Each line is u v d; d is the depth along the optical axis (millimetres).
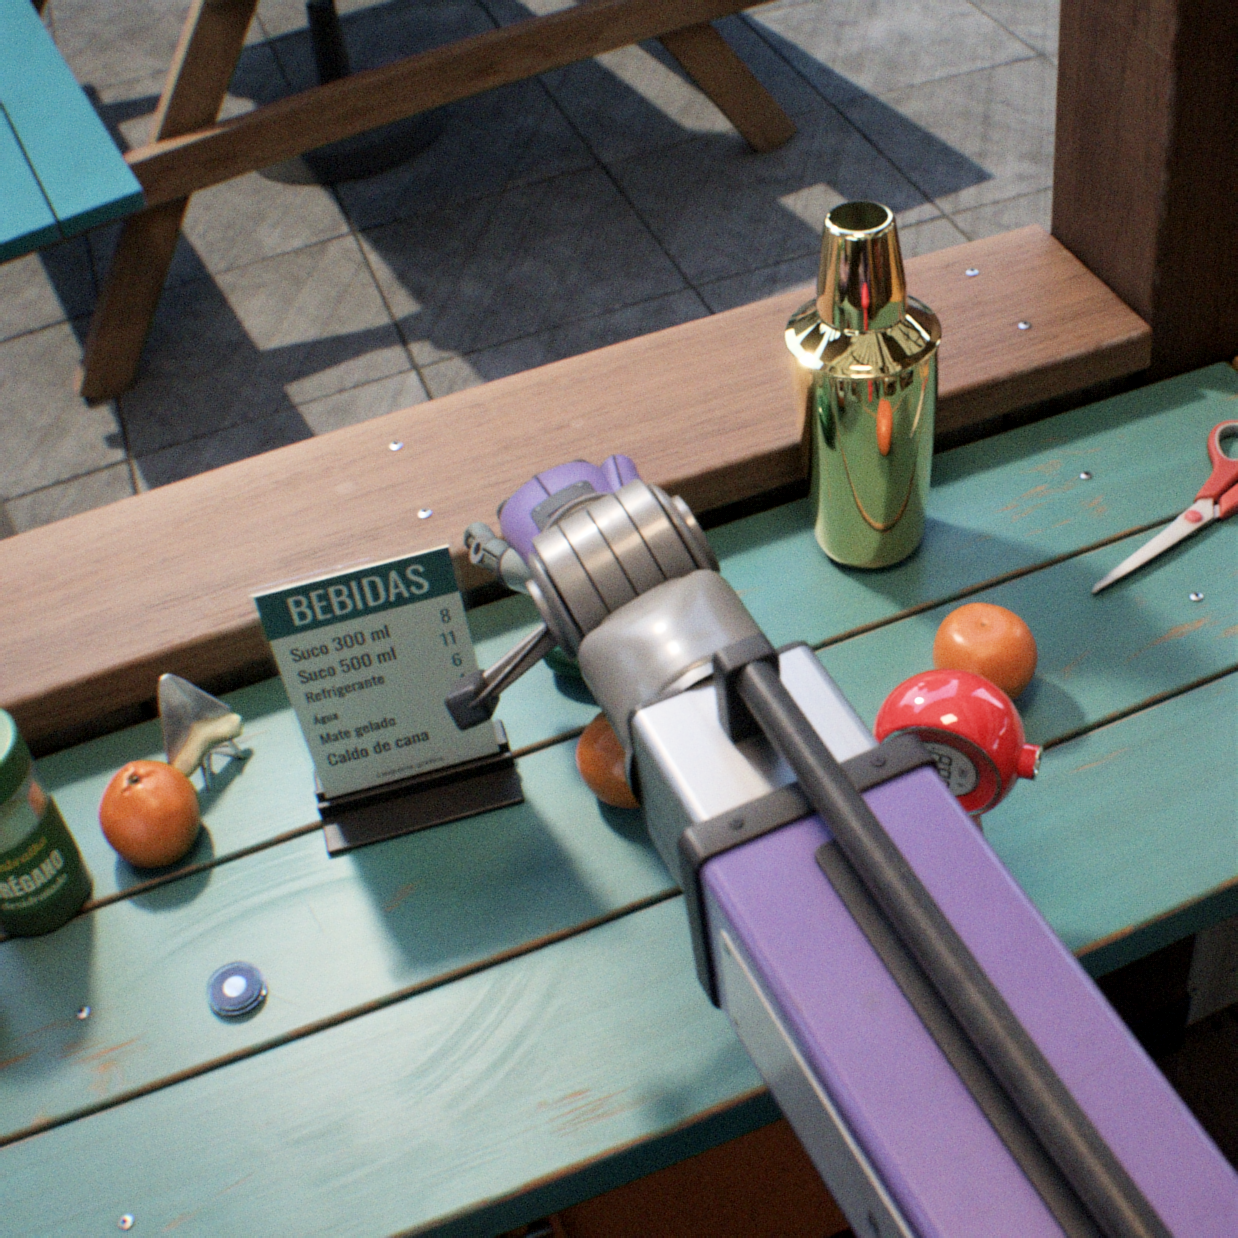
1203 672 1005
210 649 967
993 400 1144
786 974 545
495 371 2858
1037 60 3693
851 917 561
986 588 1064
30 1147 768
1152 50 1065
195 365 2893
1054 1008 537
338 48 3352
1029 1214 487
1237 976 1889
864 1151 510
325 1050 816
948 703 791
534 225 3205
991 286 1213
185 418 2780
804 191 3278
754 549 1087
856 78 3634
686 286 3042
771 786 610
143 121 3599
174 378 2866
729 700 608
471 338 2932
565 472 884
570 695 995
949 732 787
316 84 3518
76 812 926
